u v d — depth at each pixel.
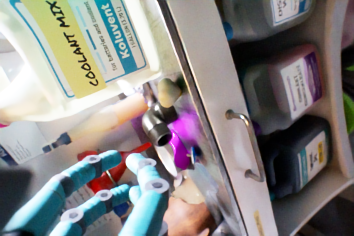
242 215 0.370
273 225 0.422
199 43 0.280
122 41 0.284
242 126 0.336
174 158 0.403
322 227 1.466
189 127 0.354
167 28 0.257
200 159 0.384
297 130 0.568
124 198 0.180
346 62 0.697
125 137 0.621
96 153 0.499
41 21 0.234
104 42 0.273
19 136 0.495
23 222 0.093
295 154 0.506
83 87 0.275
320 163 0.578
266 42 0.639
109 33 0.274
